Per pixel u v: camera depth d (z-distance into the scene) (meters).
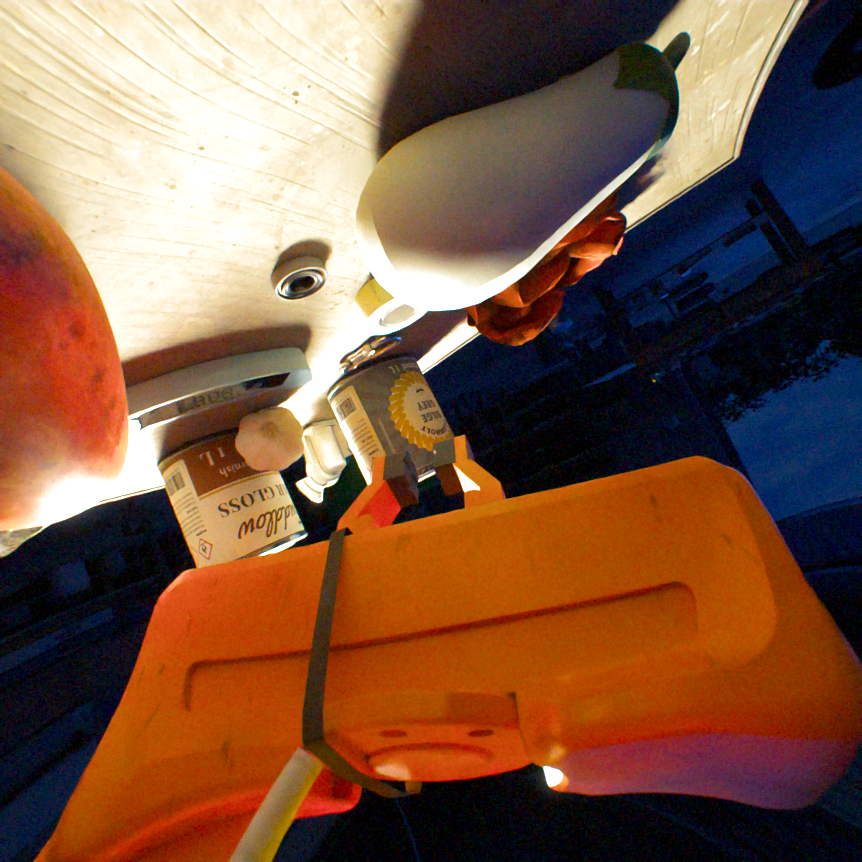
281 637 0.127
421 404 0.446
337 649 0.122
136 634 3.013
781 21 0.240
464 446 0.178
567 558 0.119
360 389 0.438
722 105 0.277
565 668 0.101
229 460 0.419
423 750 0.096
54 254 0.104
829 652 0.079
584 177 0.172
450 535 0.136
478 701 0.092
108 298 0.189
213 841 0.105
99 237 0.156
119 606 4.310
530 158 0.162
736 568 0.099
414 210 0.162
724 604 0.095
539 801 5.199
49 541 3.075
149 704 0.121
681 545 0.111
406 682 0.109
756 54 0.250
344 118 0.164
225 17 0.115
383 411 0.432
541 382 8.085
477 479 0.161
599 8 0.166
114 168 0.135
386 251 0.174
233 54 0.122
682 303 5.941
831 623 0.083
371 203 0.171
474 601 0.118
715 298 9.307
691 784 0.098
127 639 2.955
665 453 7.593
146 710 0.120
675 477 0.127
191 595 0.150
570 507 0.130
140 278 0.189
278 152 0.164
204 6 0.112
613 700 0.081
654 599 0.106
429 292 0.183
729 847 4.126
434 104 0.177
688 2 0.190
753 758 0.082
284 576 0.144
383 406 0.433
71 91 0.117
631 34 0.185
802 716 0.074
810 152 2.940
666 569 0.108
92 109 0.121
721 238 3.139
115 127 0.126
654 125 0.176
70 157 0.129
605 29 0.176
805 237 6.959
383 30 0.135
